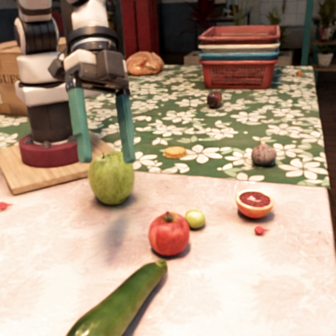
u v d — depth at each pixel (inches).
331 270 23.90
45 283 23.94
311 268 24.13
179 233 24.73
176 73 78.53
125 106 23.04
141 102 60.07
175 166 38.37
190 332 20.10
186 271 24.37
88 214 31.05
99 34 21.55
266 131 46.13
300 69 76.89
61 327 20.76
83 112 20.81
